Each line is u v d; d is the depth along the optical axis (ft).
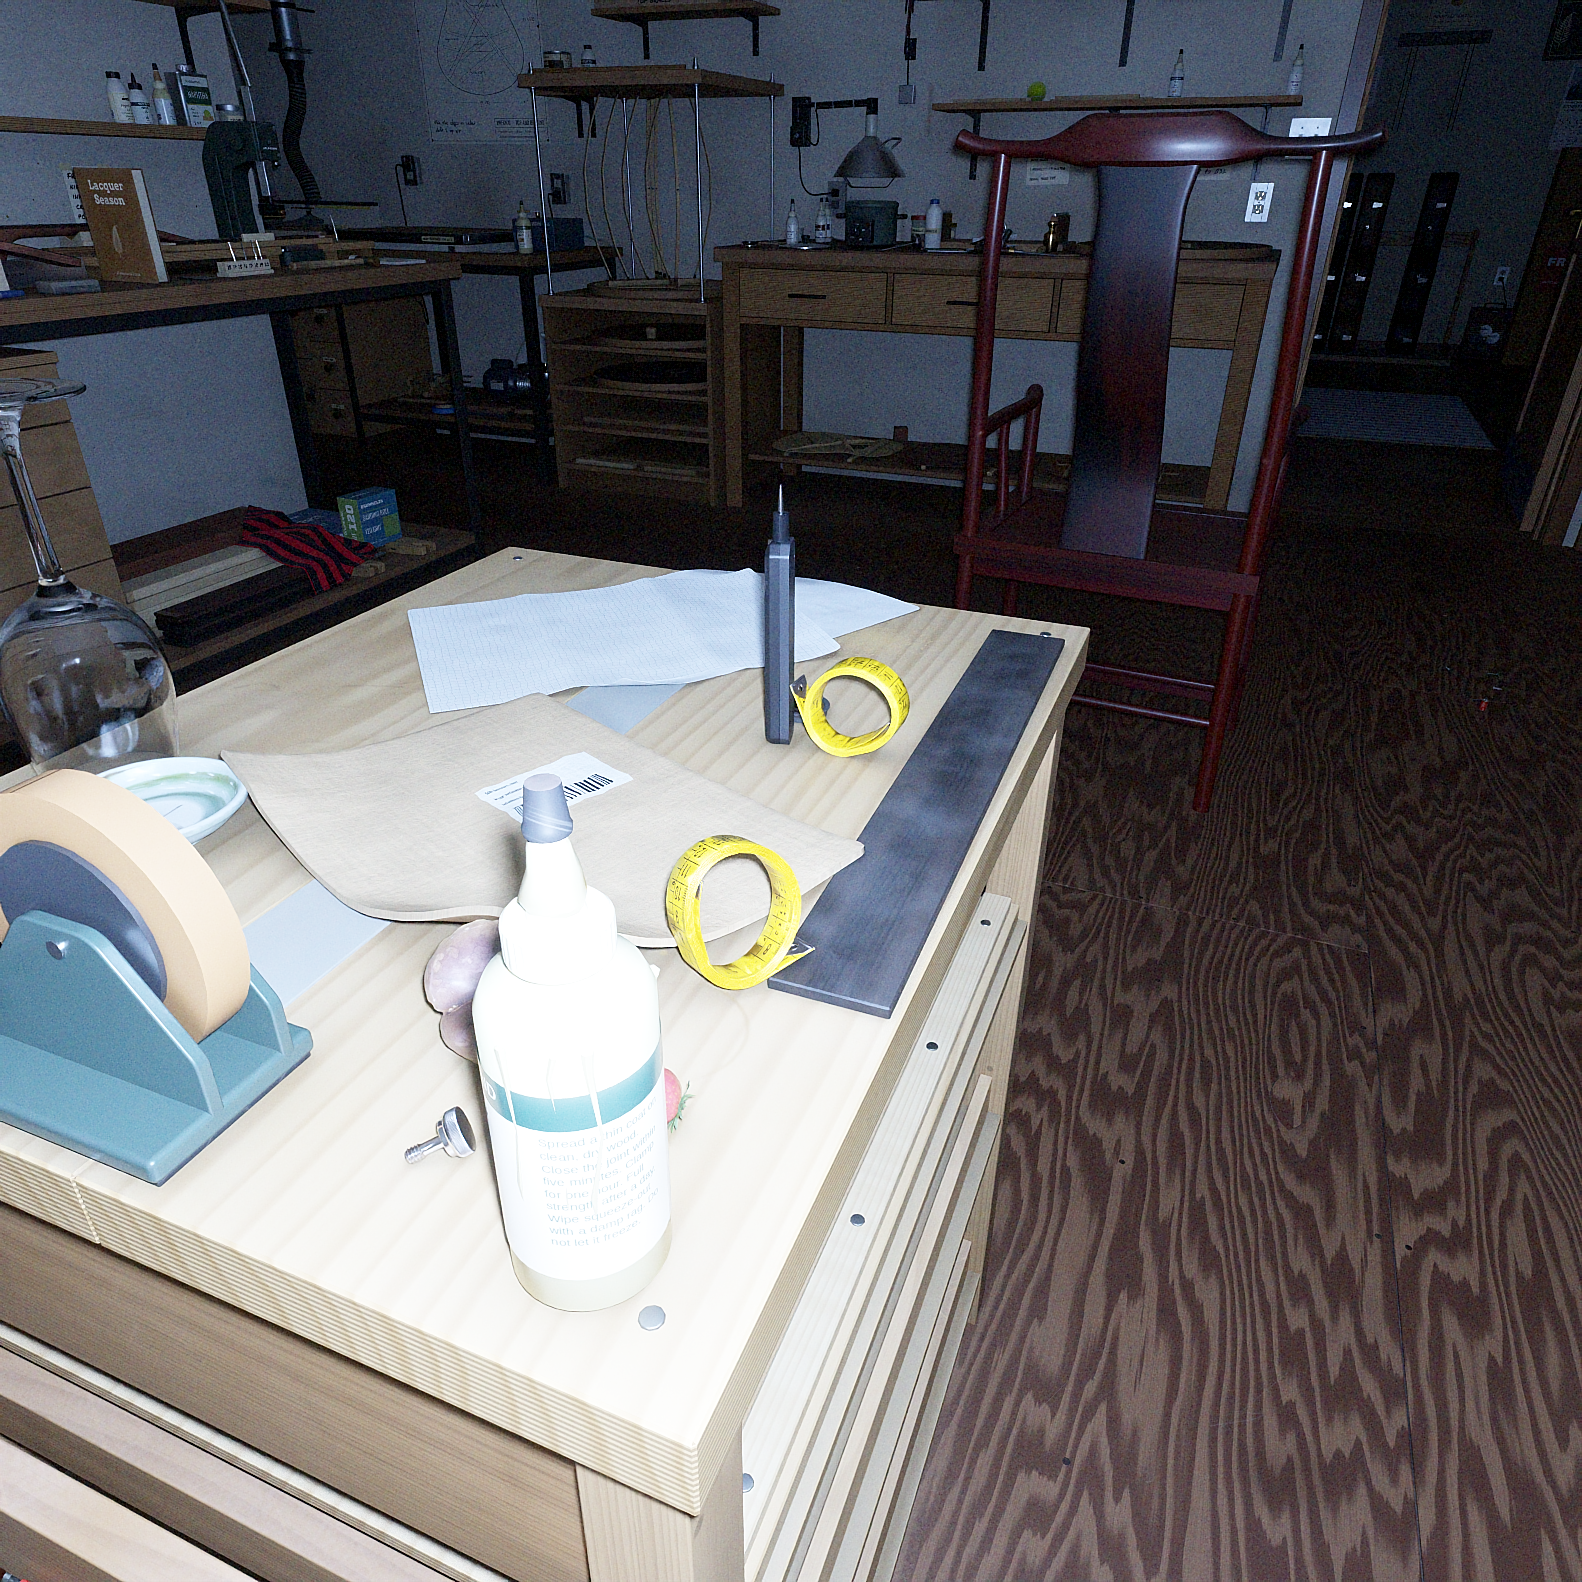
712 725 2.354
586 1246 1.076
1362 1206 4.494
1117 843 6.927
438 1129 1.292
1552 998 5.645
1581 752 8.069
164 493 10.386
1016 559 7.100
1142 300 5.937
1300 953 5.954
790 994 1.578
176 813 1.961
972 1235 3.810
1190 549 7.009
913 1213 2.265
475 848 1.890
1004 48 12.573
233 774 2.001
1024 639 2.747
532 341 13.969
